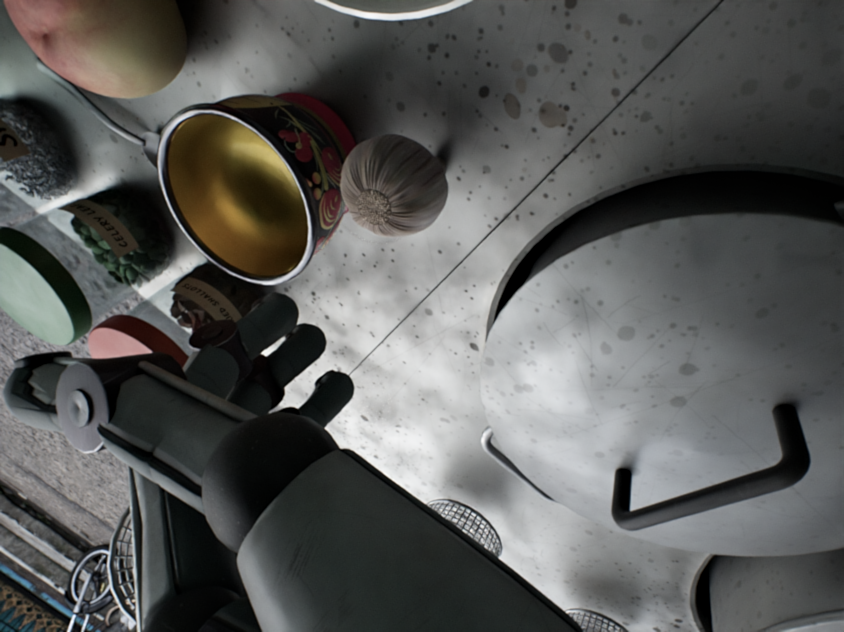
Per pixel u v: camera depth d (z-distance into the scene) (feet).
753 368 0.693
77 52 0.777
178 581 0.252
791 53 0.629
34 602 20.146
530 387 0.904
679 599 1.398
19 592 20.023
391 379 1.306
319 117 0.889
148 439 0.262
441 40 0.778
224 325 0.462
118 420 0.272
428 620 0.179
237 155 0.949
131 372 0.291
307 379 1.448
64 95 1.154
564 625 0.194
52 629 20.063
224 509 0.225
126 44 0.789
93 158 1.244
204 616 0.238
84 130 1.197
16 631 19.437
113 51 0.786
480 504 1.490
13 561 18.176
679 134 0.730
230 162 0.954
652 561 1.343
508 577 0.205
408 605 0.182
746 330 0.674
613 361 0.780
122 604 0.922
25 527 16.839
